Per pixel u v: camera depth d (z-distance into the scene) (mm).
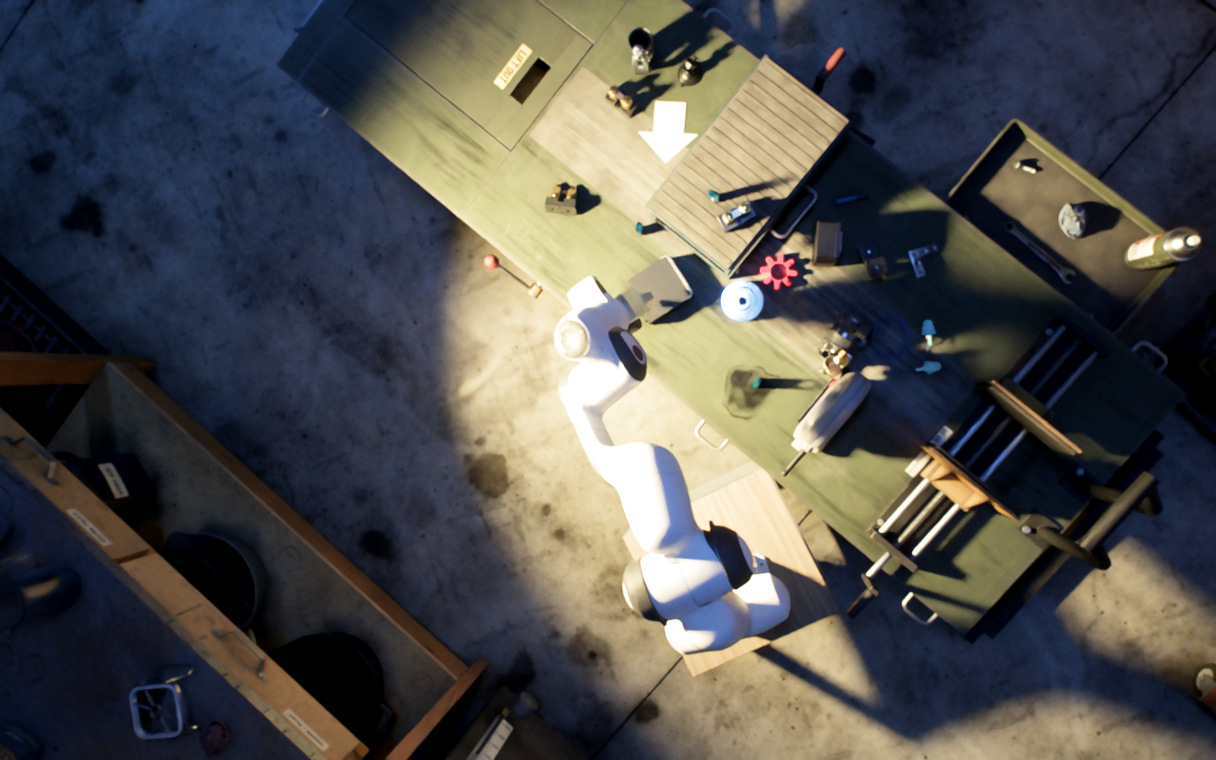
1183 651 2210
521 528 2473
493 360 2467
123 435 2421
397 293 2504
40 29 2653
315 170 2529
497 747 2124
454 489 2500
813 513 2344
